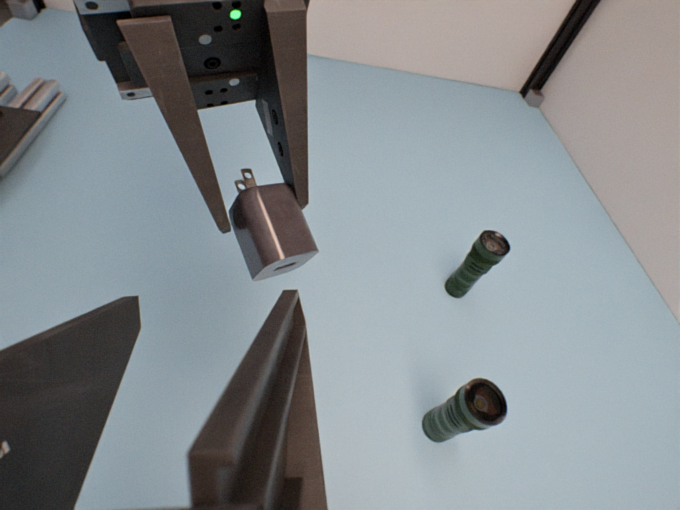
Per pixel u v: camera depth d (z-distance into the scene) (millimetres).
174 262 408
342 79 732
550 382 409
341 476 314
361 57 778
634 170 587
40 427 71
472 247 399
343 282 436
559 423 382
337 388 359
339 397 354
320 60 763
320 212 498
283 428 59
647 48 583
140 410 315
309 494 80
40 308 350
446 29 739
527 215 583
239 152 540
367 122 655
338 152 586
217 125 568
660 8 568
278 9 156
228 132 563
